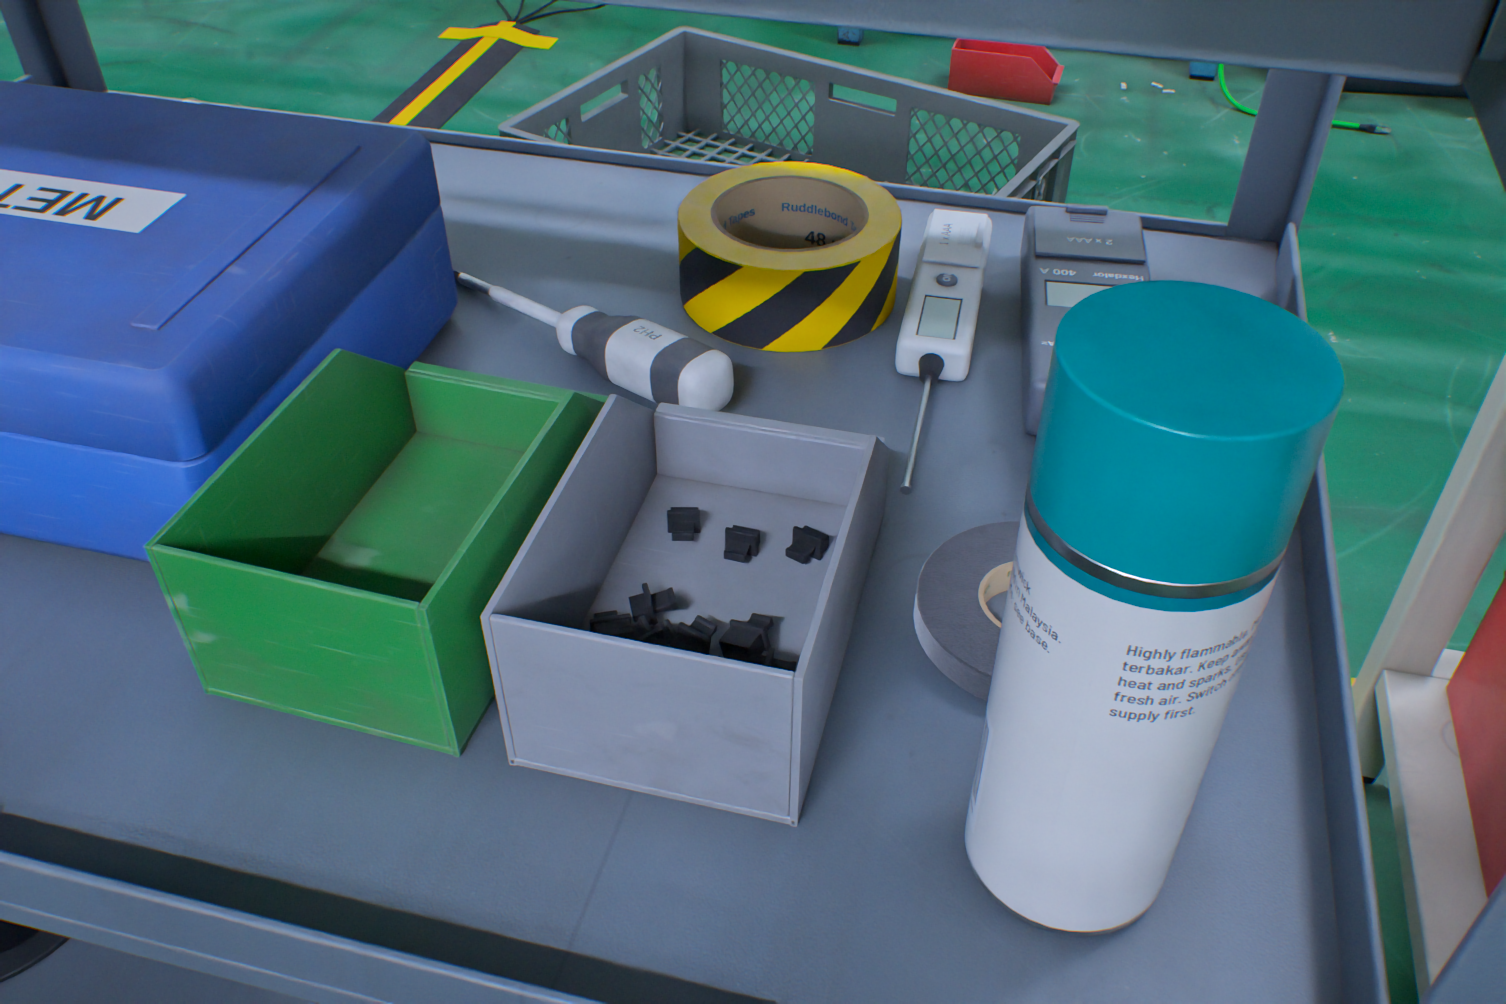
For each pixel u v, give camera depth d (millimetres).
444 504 556
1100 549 304
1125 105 1977
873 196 677
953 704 476
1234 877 421
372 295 581
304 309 529
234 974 402
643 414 535
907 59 2113
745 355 649
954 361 621
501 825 436
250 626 443
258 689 467
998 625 487
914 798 444
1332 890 417
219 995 702
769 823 436
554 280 704
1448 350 1470
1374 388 1413
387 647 427
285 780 450
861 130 1745
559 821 437
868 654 495
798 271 620
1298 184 707
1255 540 295
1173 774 352
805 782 436
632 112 1776
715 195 678
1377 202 1739
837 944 402
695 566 526
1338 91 649
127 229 537
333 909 411
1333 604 477
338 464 534
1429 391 1409
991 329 667
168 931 394
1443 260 1623
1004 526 530
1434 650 908
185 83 2037
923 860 425
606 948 401
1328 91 667
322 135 606
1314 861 425
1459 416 1375
